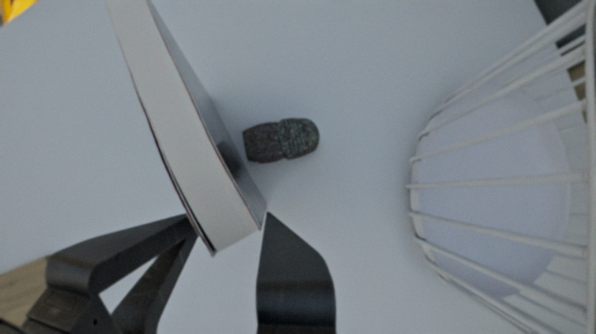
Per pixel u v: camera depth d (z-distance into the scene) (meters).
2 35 0.309
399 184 0.338
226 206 0.116
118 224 0.312
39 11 0.316
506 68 0.178
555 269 0.352
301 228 0.327
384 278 0.331
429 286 0.334
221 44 0.332
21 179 0.303
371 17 0.348
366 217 0.333
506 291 0.297
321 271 0.074
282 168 0.329
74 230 0.307
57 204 0.307
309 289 0.067
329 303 0.065
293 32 0.339
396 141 0.340
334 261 0.328
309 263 0.080
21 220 0.301
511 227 0.341
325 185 0.332
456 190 0.337
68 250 0.077
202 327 0.313
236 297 0.318
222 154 0.128
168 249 0.123
